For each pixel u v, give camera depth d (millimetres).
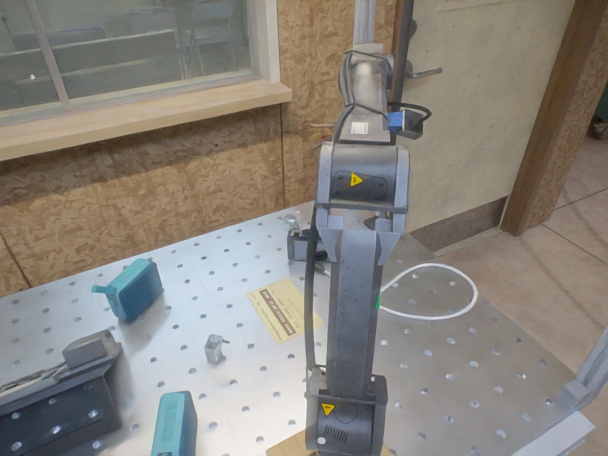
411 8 718
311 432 469
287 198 1473
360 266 393
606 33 1797
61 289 861
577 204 2606
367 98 507
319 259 906
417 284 859
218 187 1321
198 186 1286
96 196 1157
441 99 1682
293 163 1404
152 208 1255
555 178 2249
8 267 1150
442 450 603
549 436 619
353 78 568
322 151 406
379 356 726
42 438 624
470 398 664
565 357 1756
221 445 612
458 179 2011
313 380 479
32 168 1046
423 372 701
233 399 668
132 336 766
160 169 1201
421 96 1625
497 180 2166
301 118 1326
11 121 1006
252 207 1424
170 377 700
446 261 2220
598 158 3048
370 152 404
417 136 752
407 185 398
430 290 845
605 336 595
